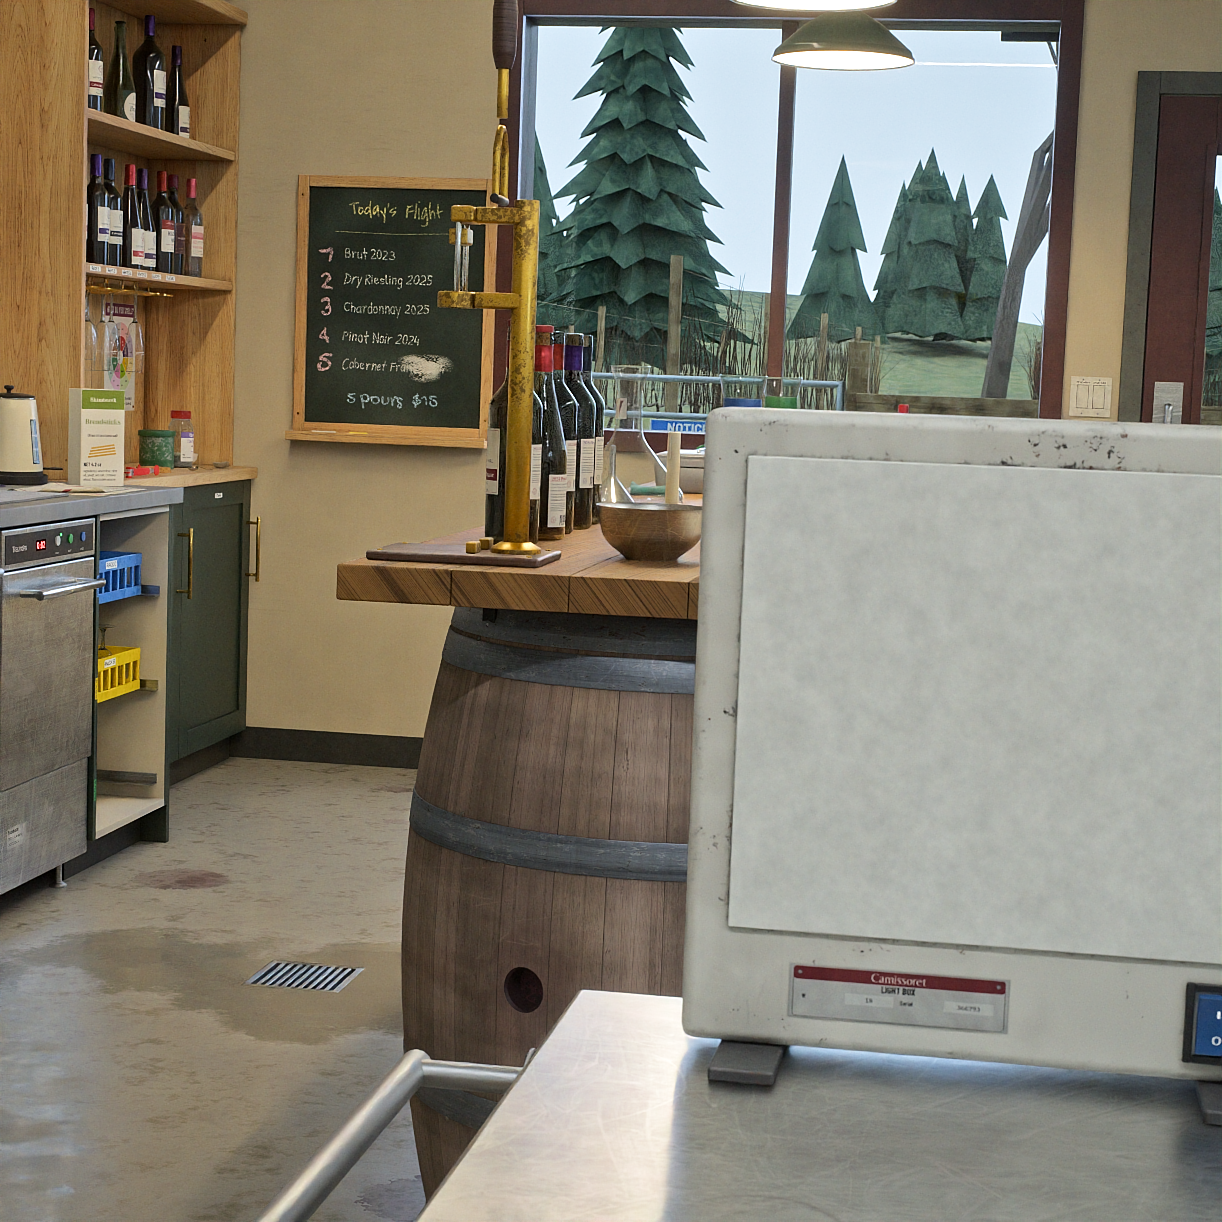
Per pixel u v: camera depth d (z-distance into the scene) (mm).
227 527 6864
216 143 6928
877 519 1226
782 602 1239
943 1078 1249
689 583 2698
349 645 7047
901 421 1223
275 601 7074
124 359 6867
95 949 4774
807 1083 1231
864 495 1226
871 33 5326
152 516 5750
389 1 6837
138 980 4549
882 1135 1150
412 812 3039
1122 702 1214
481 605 2743
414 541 6981
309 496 7024
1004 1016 1242
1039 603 1216
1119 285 6556
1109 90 6510
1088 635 1213
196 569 6619
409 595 2757
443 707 2974
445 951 2909
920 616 1227
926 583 1225
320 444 7002
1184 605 1203
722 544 1244
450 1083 1280
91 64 6129
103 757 5833
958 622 1224
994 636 1222
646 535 2938
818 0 4725
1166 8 6463
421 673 7017
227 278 6962
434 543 3140
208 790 6577
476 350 6877
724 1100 1197
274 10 6899
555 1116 1161
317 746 7095
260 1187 3436
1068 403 6611
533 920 2811
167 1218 3298
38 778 5063
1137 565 1206
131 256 6374
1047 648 1218
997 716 1226
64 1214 3299
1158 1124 1184
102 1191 3395
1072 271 6575
